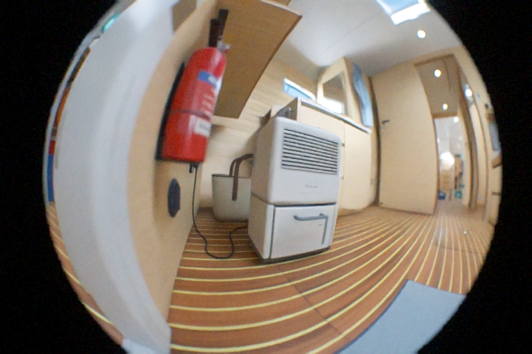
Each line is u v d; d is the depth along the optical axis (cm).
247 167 131.8
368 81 163.0
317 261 41.9
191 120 18.9
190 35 16.1
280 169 39.4
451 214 62.6
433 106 142.4
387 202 134.0
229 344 10.5
